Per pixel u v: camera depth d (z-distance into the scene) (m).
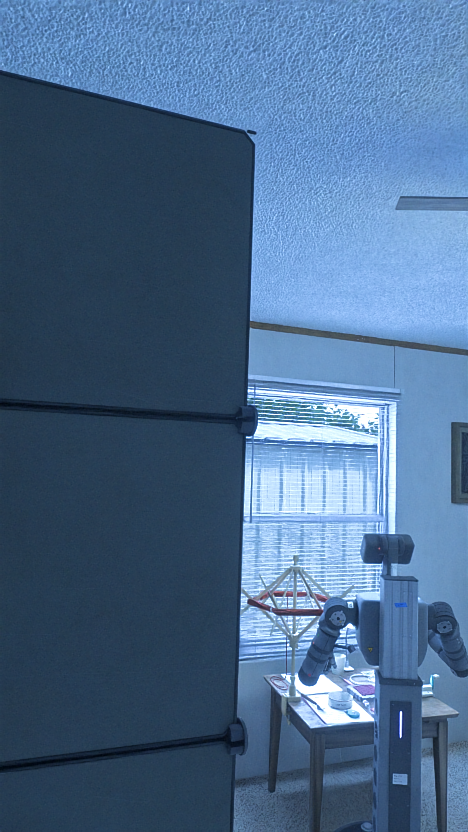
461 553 3.338
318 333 3.107
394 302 2.734
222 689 0.543
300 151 1.633
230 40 1.259
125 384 0.533
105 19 1.202
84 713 0.499
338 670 2.787
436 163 1.687
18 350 0.503
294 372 3.048
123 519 0.524
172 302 0.555
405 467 3.247
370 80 1.375
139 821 0.507
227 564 0.555
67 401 0.514
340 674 2.786
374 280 2.486
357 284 2.536
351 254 2.259
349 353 3.175
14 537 0.491
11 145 0.514
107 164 0.543
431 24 1.216
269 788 2.667
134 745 0.511
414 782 1.792
